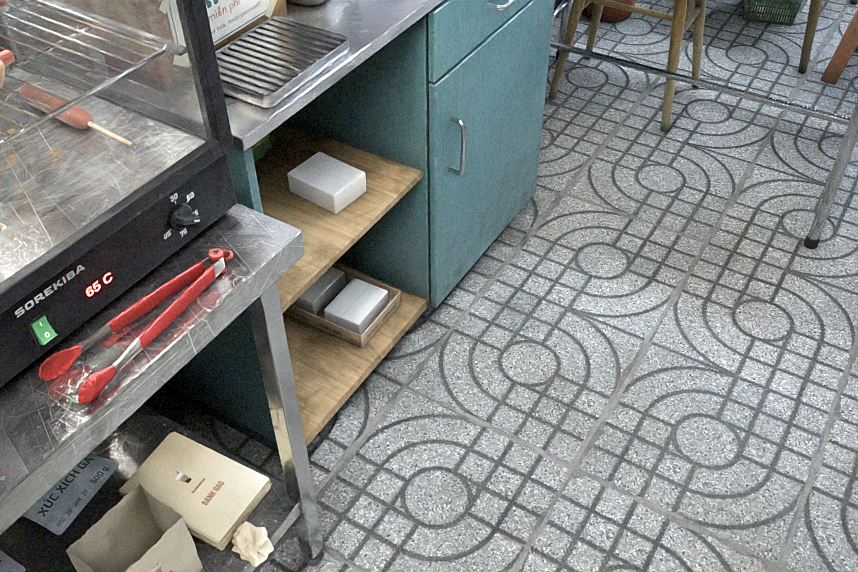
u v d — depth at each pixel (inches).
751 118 102.53
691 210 90.13
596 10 106.73
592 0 101.58
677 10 92.90
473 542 62.67
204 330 36.98
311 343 72.61
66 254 32.72
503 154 76.93
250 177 47.56
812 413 70.76
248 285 38.60
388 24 54.00
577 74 110.57
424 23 57.98
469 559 61.70
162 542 48.24
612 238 87.06
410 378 74.02
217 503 55.08
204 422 70.92
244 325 57.79
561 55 102.48
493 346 76.58
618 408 71.37
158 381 35.53
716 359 75.13
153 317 36.66
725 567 61.04
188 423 70.87
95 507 56.23
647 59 113.04
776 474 66.56
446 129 65.04
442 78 61.70
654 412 71.02
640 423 70.22
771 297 80.60
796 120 102.06
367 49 52.16
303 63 48.89
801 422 70.11
